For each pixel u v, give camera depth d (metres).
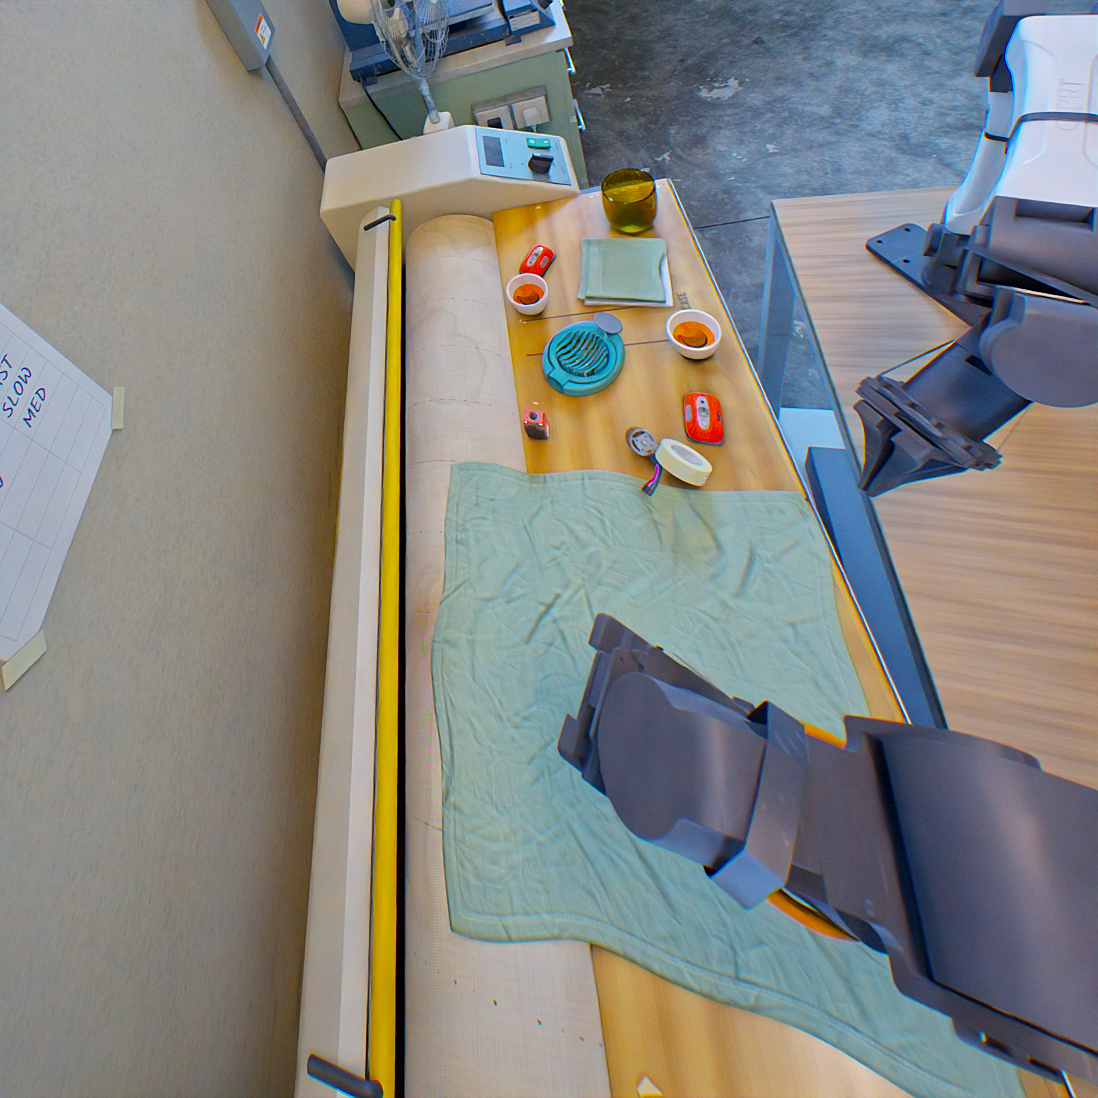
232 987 0.662
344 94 1.724
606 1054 0.490
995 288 0.479
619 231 1.007
